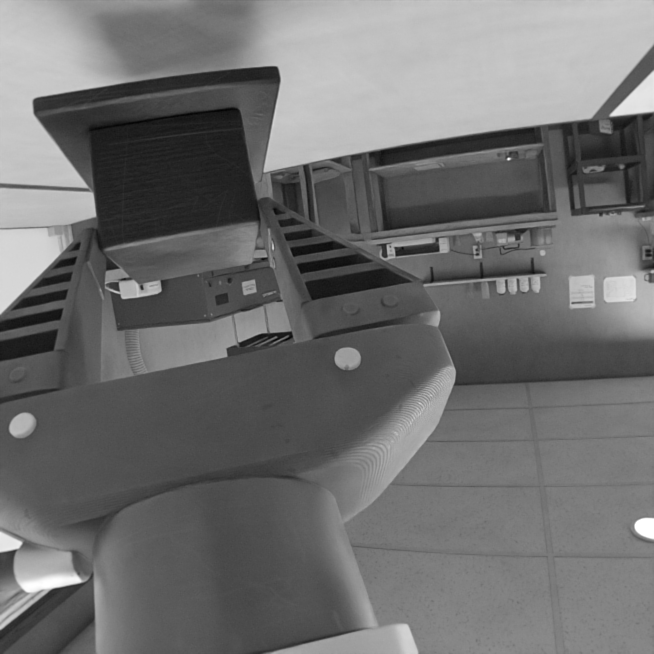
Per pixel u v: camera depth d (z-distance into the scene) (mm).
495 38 247
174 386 93
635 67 303
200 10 182
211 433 86
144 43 201
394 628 67
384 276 137
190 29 197
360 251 141
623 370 3773
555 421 3156
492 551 1909
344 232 4369
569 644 1339
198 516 70
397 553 2009
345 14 205
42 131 287
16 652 1377
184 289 1695
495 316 4067
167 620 60
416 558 1952
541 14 217
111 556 70
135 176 157
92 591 1716
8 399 98
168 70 238
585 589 1566
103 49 198
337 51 249
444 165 3736
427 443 3150
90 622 1679
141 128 158
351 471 90
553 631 1406
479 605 1601
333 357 100
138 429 85
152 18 180
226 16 191
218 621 59
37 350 117
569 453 2660
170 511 71
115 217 154
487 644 1409
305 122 392
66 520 74
